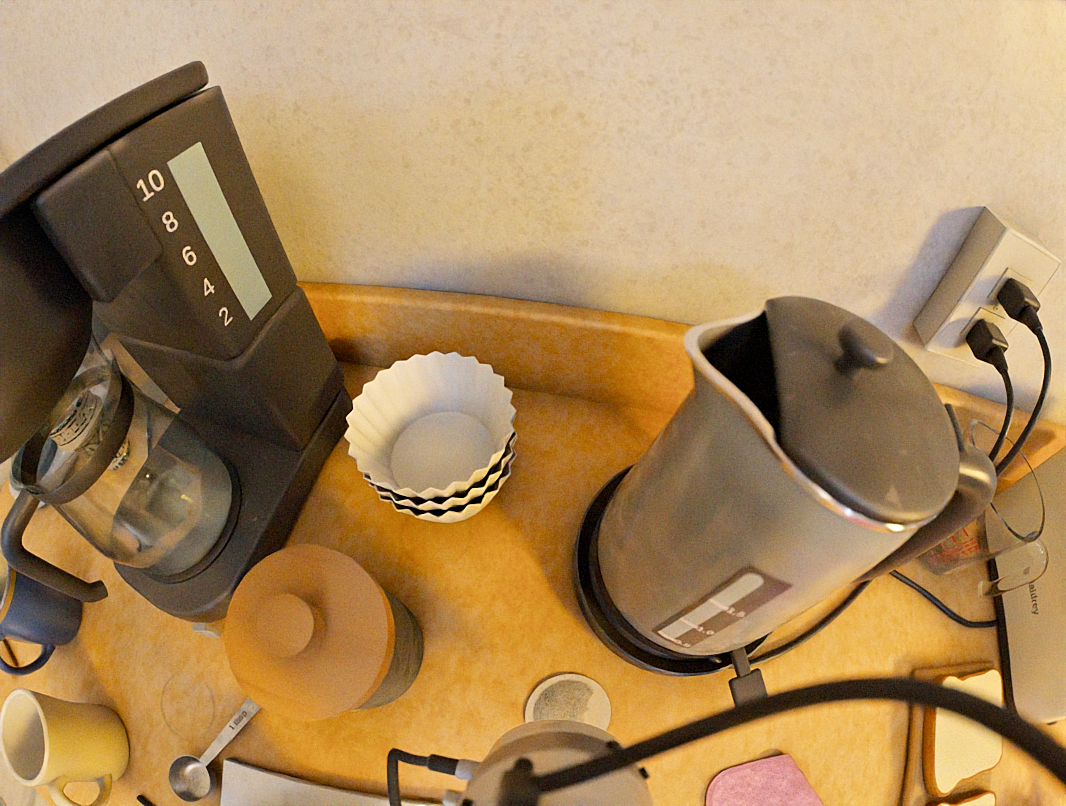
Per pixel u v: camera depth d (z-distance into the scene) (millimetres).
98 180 129
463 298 362
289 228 351
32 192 103
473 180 277
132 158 141
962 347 200
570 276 324
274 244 258
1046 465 181
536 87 212
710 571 167
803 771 187
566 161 248
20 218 113
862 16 107
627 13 161
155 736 230
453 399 352
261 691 178
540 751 123
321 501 366
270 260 258
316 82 231
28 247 119
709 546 163
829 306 157
